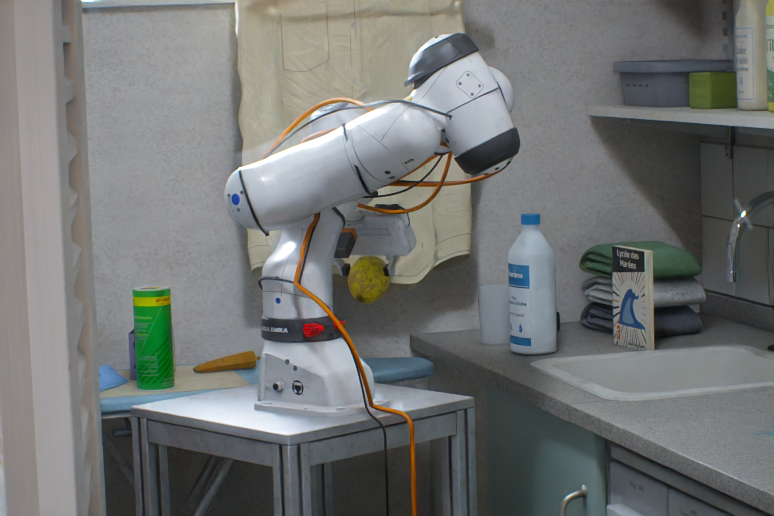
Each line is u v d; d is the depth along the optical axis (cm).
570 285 406.7
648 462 296.2
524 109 400.5
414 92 303.4
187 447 315.3
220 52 382.3
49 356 75.4
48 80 74.4
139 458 324.9
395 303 396.7
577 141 404.2
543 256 364.2
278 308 317.8
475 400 372.0
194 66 381.1
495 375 349.5
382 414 310.9
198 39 380.9
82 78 98.3
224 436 308.2
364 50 376.9
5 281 74.7
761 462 268.7
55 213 74.9
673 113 361.2
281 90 375.4
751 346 367.6
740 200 395.1
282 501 300.0
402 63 379.5
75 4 95.3
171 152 381.4
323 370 312.9
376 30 377.8
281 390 317.2
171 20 379.1
